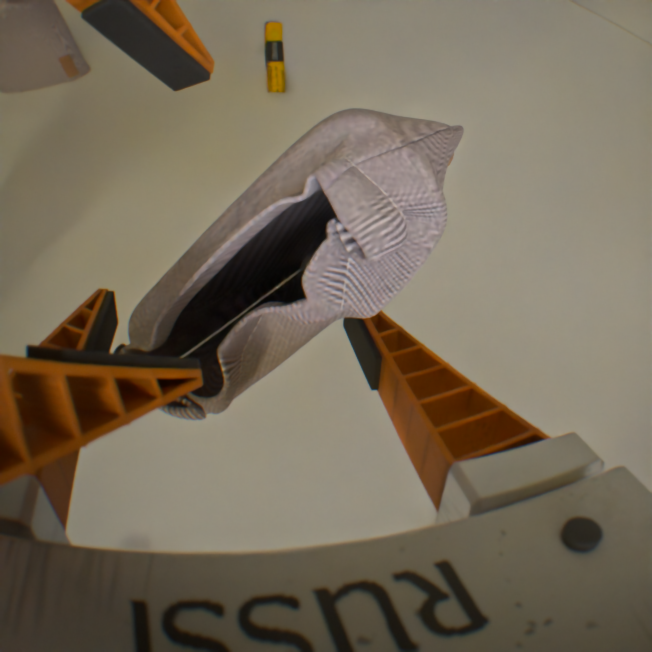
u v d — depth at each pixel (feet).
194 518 1.207
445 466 0.258
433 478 0.272
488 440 0.318
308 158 0.373
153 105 1.642
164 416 1.306
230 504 1.280
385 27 2.193
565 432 1.865
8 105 1.367
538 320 2.001
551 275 2.103
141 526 1.113
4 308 1.161
